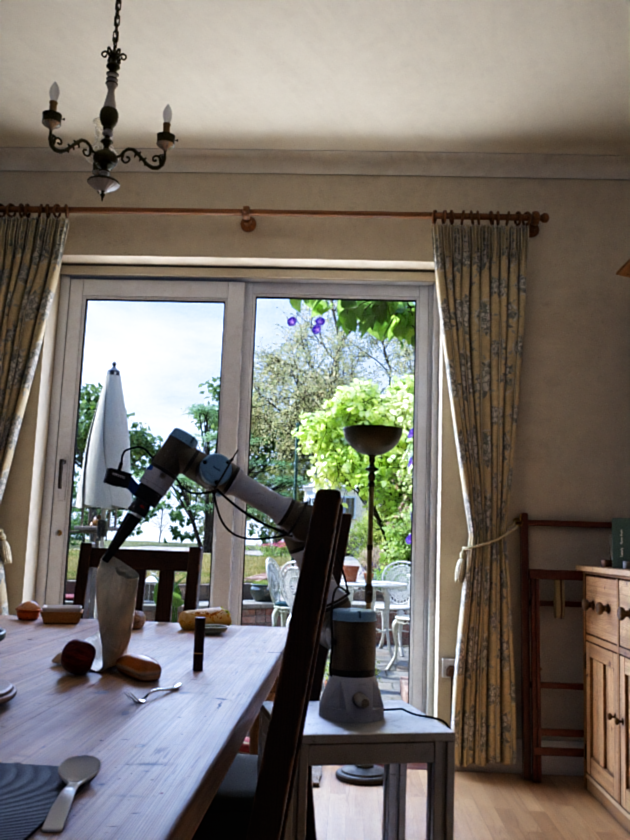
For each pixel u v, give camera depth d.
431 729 1.524
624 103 3.639
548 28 3.130
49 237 4.153
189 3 3.060
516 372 3.934
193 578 2.742
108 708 1.306
